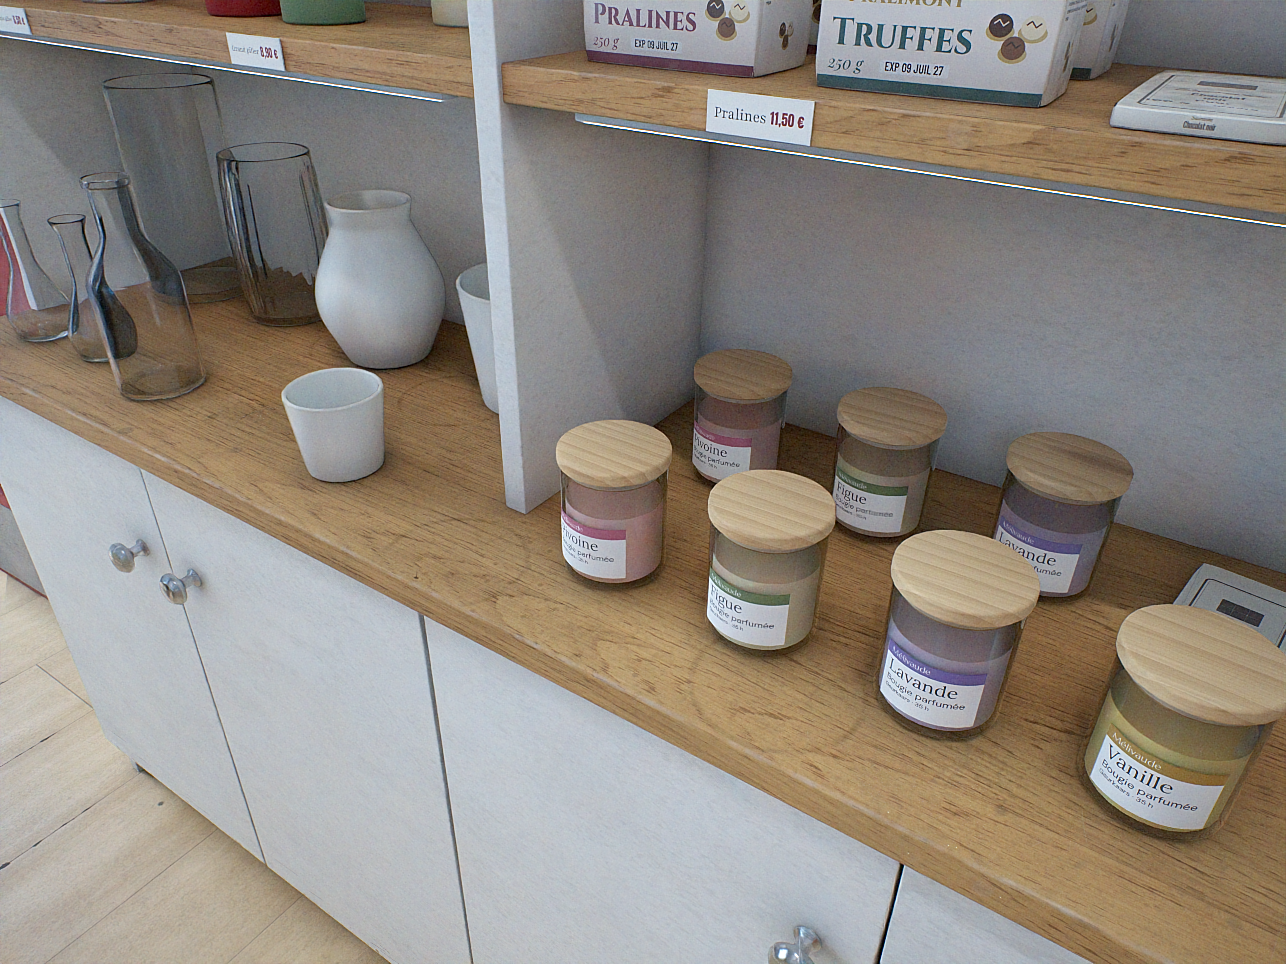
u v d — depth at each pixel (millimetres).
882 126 464
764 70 541
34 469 1067
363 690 830
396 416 900
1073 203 673
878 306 794
